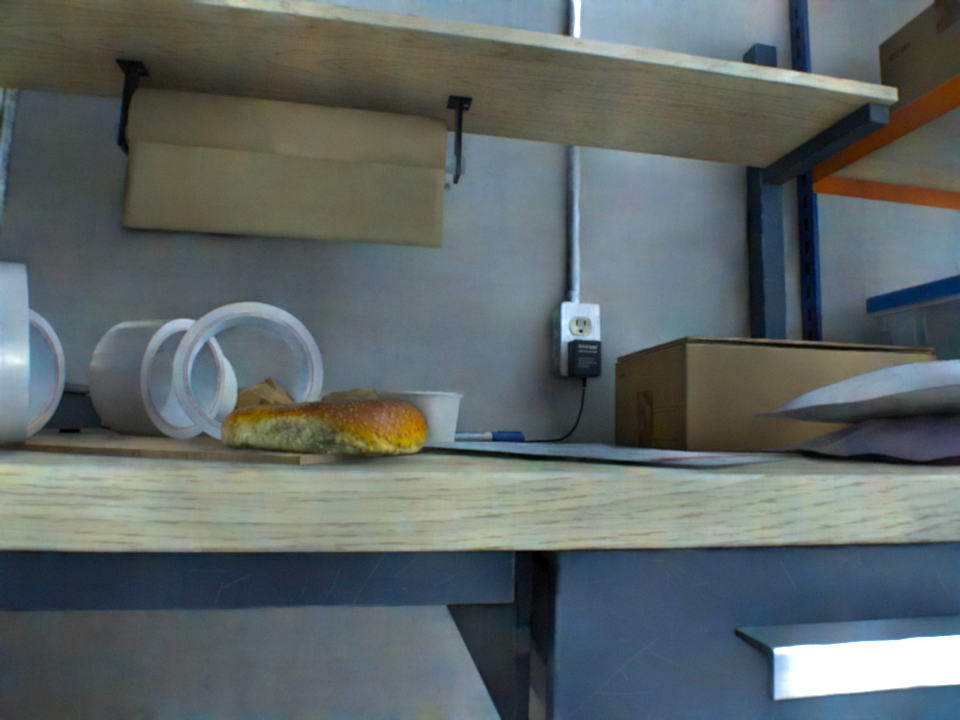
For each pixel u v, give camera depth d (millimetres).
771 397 671
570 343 909
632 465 370
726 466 381
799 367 679
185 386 411
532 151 1000
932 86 968
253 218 727
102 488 257
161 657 829
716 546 306
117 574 277
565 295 971
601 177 1017
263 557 290
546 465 349
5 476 251
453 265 957
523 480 290
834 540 317
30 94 869
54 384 464
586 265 997
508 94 815
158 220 707
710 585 334
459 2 1002
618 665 320
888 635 322
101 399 468
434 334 941
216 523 264
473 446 458
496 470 298
